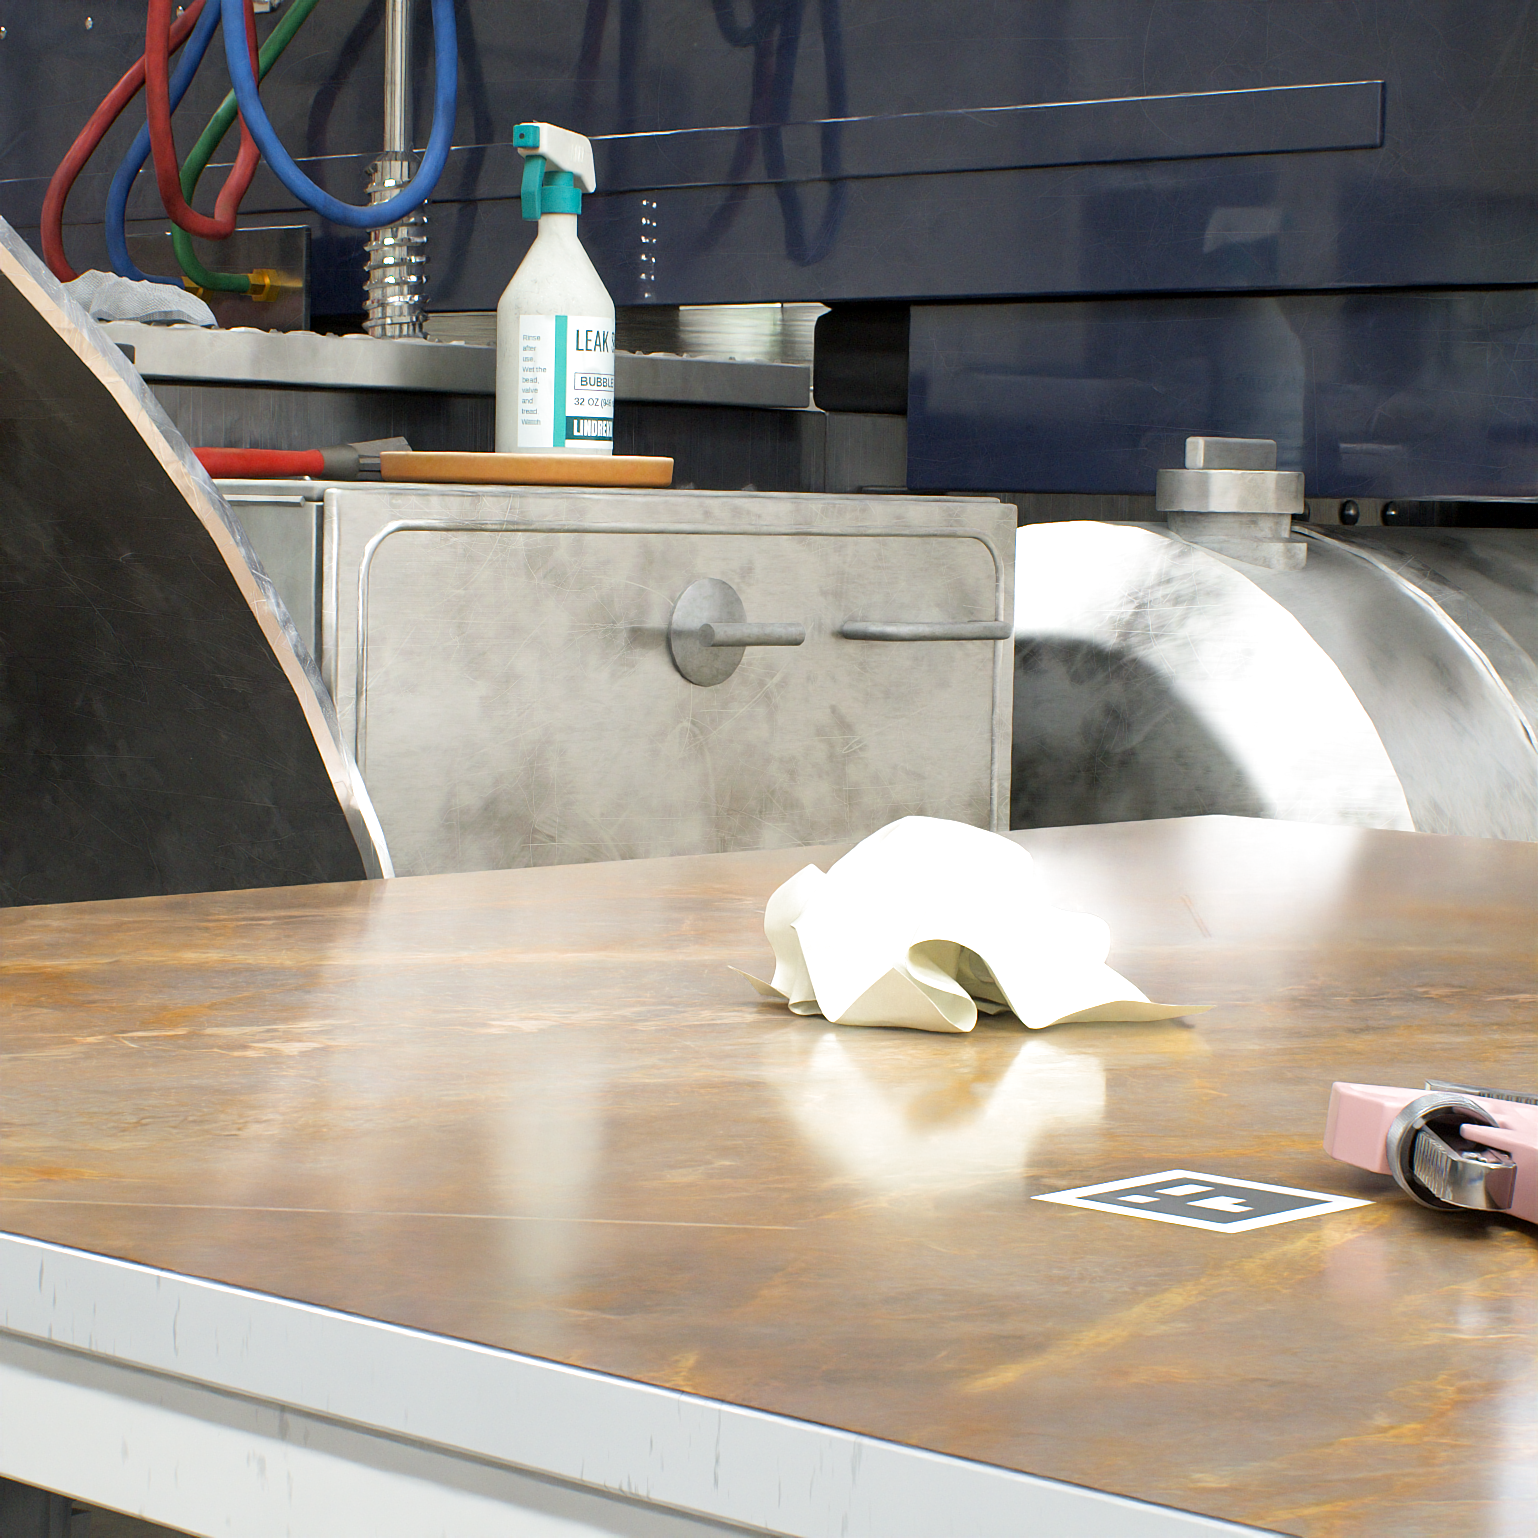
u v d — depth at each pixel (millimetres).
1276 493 2782
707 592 2387
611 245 3364
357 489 2190
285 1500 872
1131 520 3488
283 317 3579
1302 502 2813
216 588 1777
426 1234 929
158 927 1569
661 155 3310
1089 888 1813
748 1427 760
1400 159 2788
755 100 3236
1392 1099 1009
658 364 3009
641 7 3327
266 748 1833
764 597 2431
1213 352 2937
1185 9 2919
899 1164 1042
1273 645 2710
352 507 2185
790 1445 753
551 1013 1333
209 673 1830
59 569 1856
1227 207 2898
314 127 3639
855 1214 967
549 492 2316
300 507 2195
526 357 2787
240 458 2634
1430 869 1949
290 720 1807
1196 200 2918
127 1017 1300
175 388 2710
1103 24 2974
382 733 2212
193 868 1928
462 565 2247
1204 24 2907
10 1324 923
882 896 1331
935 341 3133
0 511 1852
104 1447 916
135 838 1953
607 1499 802
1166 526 2849
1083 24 2988
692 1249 918
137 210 3827
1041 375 3056
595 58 3369
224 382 2749
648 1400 779
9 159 3983
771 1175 1021
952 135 3079
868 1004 1301
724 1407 765
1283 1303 870
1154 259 2948
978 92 3065
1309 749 2680
